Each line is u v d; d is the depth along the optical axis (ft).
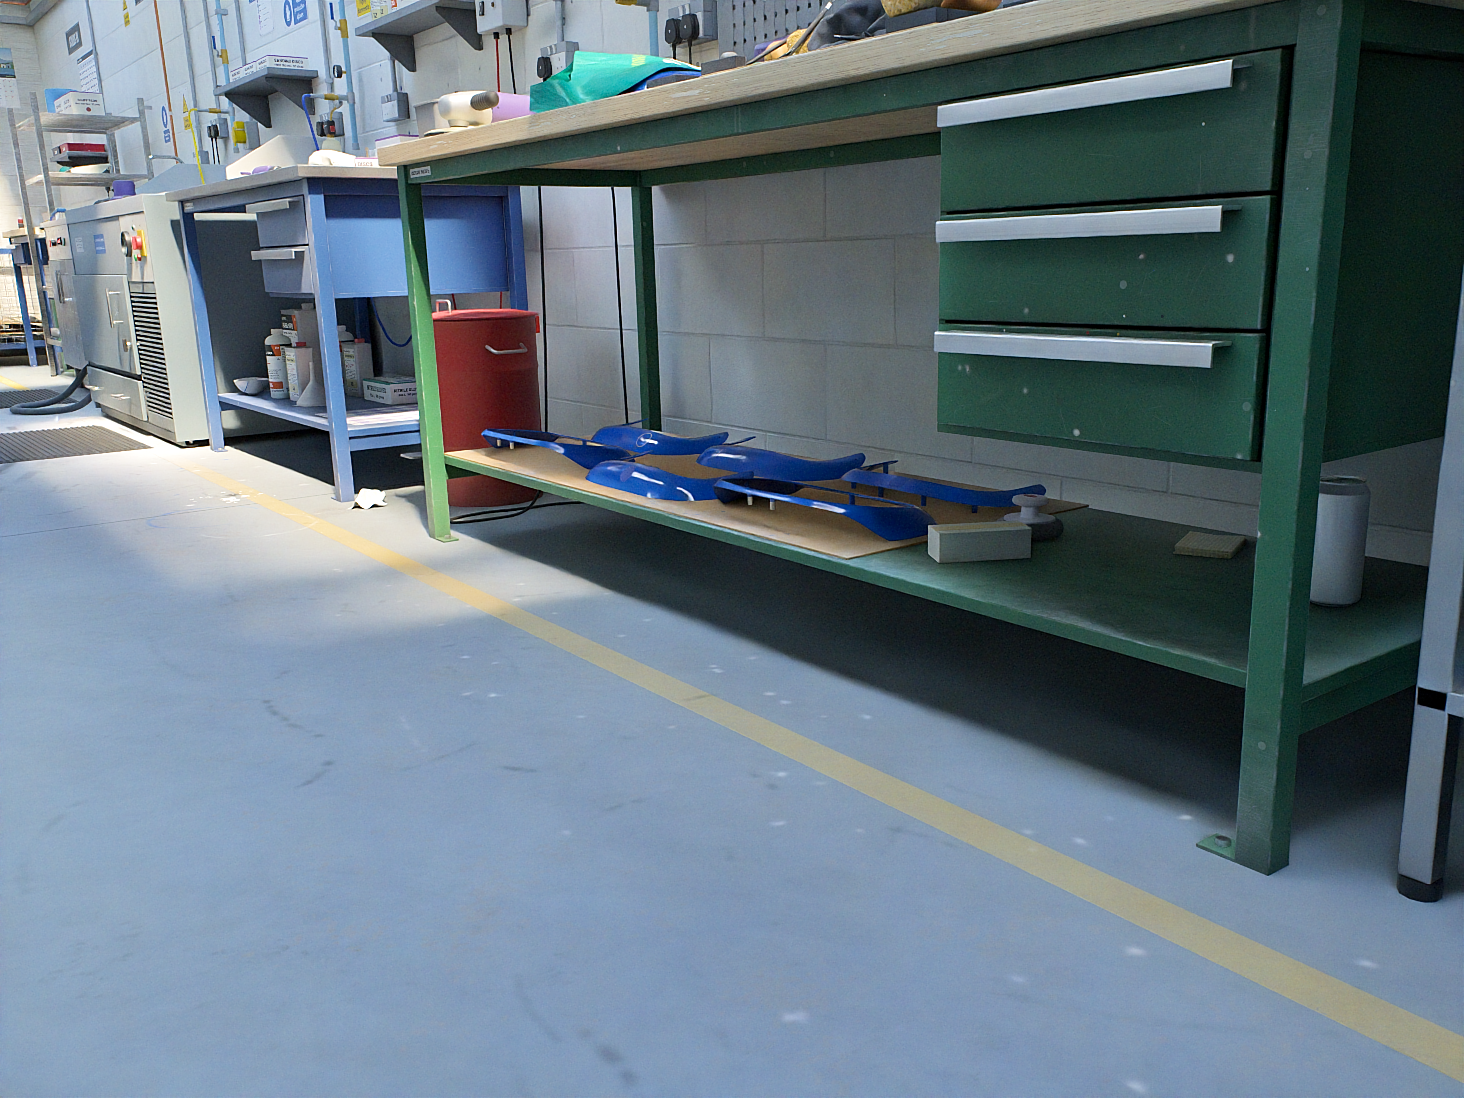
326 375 11.175
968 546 5.969
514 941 3.997
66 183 25.292
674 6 10.005
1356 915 4.031
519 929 4.067
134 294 15.505
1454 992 3.618
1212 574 5.643
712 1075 3.322
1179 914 4.054
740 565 8.726
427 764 5.419
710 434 10.559
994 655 6.656
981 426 5.006
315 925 4.133
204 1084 3.356
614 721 5.857
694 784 5.136
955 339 4.895
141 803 5.117
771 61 5.528
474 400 10.806
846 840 4.613
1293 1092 3.210
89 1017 3.674
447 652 6.962
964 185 4.879
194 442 15.602
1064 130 4.467
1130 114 4.245
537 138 7.383
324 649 7.081
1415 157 4.285
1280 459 4.000
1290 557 4.027
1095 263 4.450
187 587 8.542
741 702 6.058
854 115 5.344
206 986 3.807
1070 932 3.964
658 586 8.230
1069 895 4.187
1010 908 4.114
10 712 6.221
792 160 8.771
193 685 6.537
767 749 5.476
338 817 4.928
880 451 8.889
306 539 9.933
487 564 8.955
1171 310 4.236
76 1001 3.756
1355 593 5.063
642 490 7.803
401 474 12.864
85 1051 3.517
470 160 8.305
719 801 4.970
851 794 5.001
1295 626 4.105
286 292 11.723
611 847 4.609
